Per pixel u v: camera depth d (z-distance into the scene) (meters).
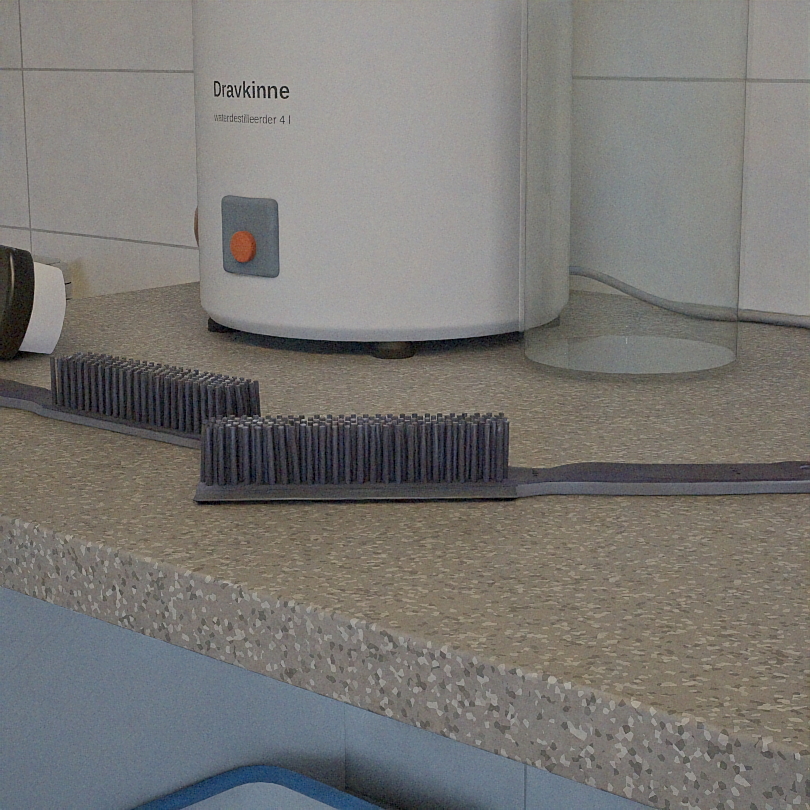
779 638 0.528
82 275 1.615
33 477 0.726
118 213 1.566
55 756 1.239
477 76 0.961
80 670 1.245
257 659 0.581
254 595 0.577
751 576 0.589
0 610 1.185
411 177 0.961
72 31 1.568
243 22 0.970
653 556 0.612
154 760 1.312
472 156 0.969
